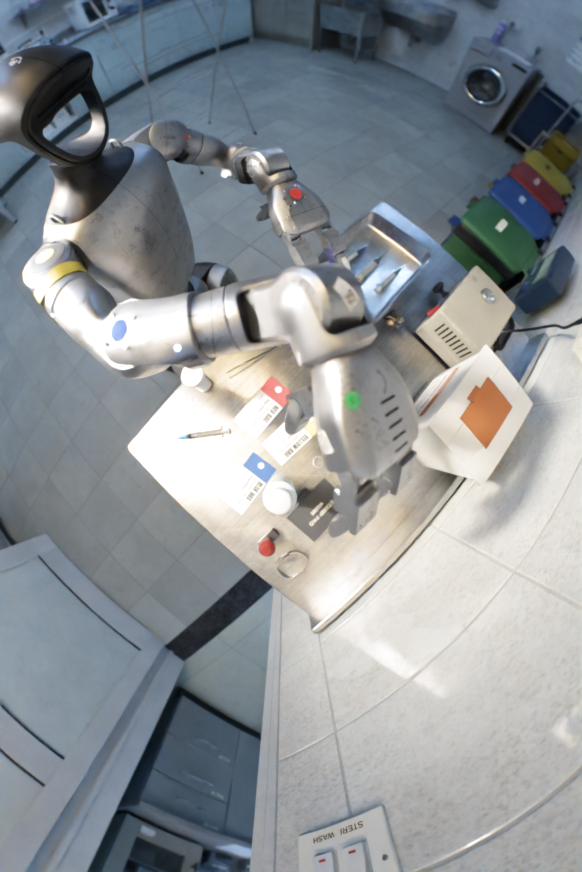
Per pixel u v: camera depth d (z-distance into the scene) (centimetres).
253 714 128.9
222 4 87.8
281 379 53.4
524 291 56.3
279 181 30.3
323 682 33.9
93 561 133.0
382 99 145.8
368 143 142.5
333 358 17.8
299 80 147.2
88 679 78.4
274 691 39.1
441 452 37.4
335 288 16.2
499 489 36.9
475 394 33.0
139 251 32.3
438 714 17.3
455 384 35.5
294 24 119.1
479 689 16.5
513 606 21.0
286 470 52.8
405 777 13.1
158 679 105.9
